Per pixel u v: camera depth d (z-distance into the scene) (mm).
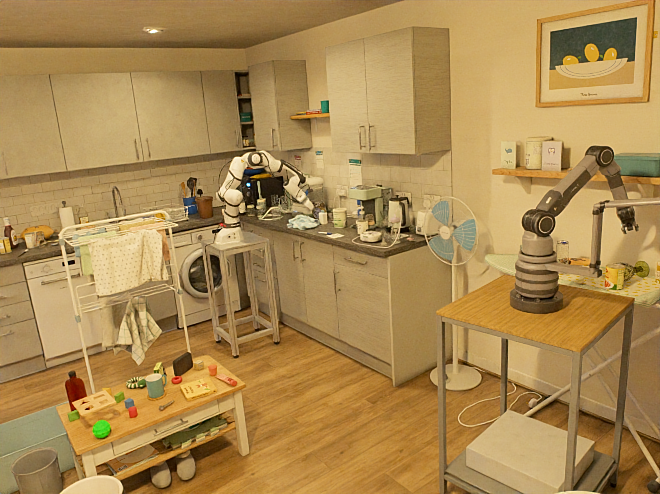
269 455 2706
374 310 3286
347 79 3402
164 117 4315
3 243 3716
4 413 3292
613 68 2373
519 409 2939
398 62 3012
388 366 3397
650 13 2191
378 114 3239
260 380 3496
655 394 2542
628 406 2668
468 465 2281
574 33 2481
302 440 2813
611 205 1731
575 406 1746
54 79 3776
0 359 3632
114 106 4061
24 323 3692
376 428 2870
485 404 3016
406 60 2960
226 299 3726
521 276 2017
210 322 4575
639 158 2222
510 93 2841
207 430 2649
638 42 2264
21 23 3047
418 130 3045
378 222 3634
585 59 2466
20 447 2834
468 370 3367
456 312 2063
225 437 2889
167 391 2600
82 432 2290
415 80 2967
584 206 2640
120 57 4333
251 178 4863
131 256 2654
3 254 3716
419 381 3330
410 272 3197
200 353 3973
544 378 3052
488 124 2997
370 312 3323
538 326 1878
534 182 2840
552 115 2674
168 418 2394
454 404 3042
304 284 3906
